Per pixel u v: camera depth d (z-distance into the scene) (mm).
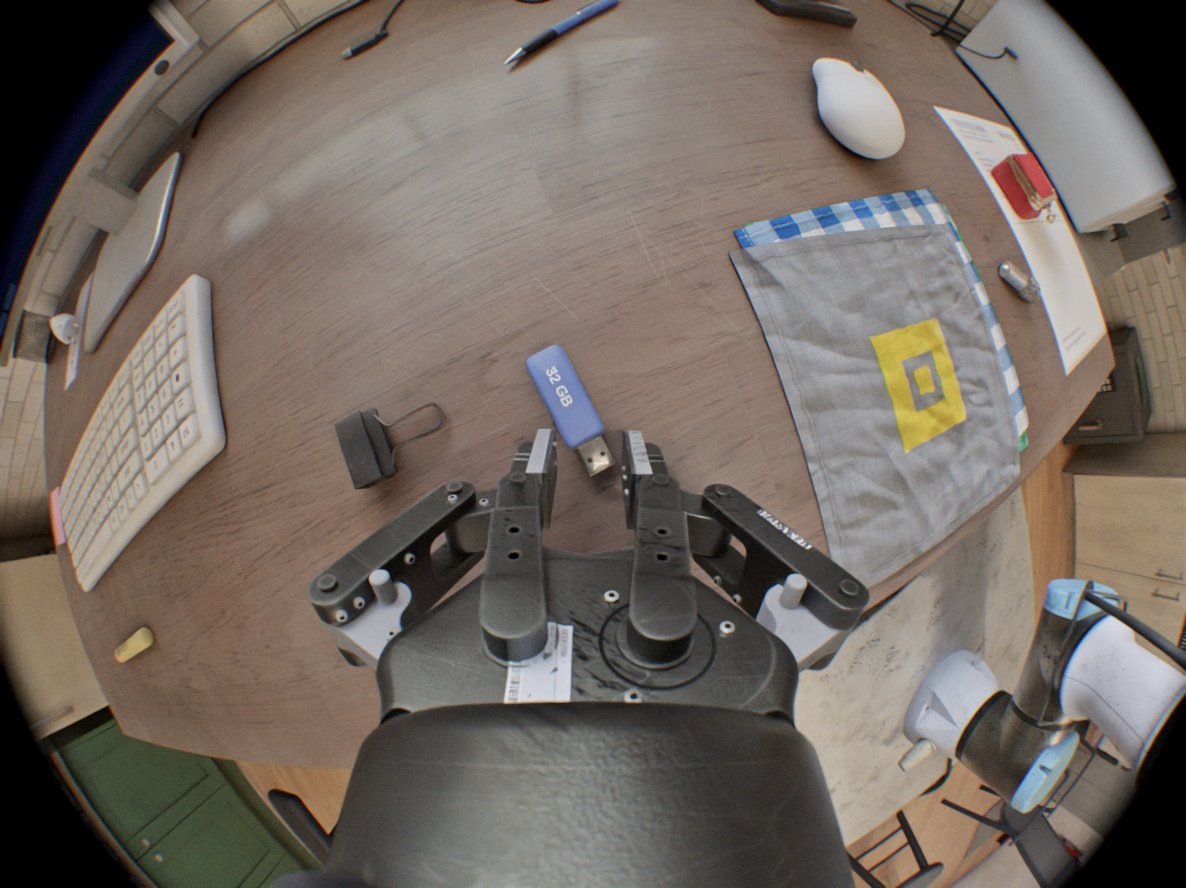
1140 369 458
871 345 177
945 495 177
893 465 177
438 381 180
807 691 299
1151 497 406
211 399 169
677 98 182
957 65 188
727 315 181
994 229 184
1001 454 178
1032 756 122
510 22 183
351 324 180
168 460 160
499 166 181
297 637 178
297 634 178
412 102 181
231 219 180
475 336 180
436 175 181
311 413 179
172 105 141
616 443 180
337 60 182
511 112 182
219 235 180
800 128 183
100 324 166
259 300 180
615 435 180
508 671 64
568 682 63
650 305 181
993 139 186
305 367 180
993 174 181
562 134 182
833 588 80
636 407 180
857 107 150
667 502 113
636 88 182
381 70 182
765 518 106
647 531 93
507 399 180
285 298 180
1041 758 112
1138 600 423
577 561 92
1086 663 101
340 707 178
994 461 177
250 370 179
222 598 178
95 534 158
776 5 173
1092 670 92
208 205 180
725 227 182
